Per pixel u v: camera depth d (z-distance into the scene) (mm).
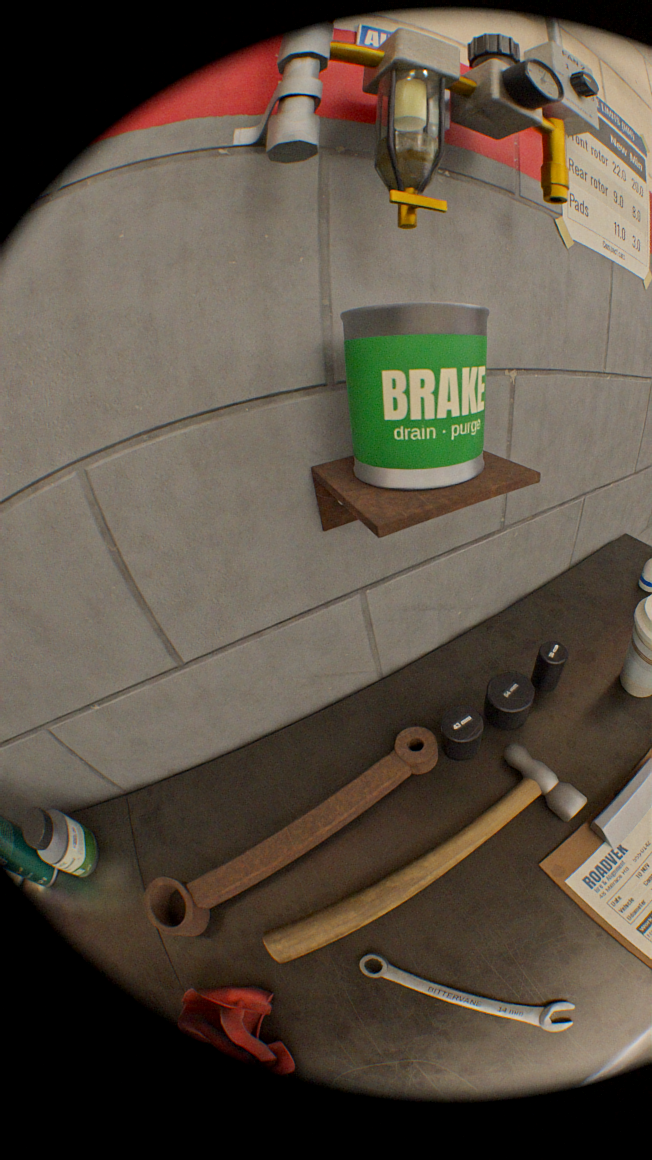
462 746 311
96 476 154
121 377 139
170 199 93
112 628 197
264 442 230
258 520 254
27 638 137
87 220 61
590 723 362
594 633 483
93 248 78
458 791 303
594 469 543
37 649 146
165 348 151
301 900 194
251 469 233
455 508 210
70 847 119
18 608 127
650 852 221
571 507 549
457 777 316
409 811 284
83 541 161
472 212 219
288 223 153
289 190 137
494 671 434
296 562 294
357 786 280
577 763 322
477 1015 109
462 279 255
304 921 166
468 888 218
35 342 81
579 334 376
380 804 288
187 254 126
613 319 402
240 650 292
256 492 243
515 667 438
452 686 415
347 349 184
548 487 481
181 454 192
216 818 245
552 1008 106
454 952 165
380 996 123
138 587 205
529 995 123
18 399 88
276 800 278
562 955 153
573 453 483
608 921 172
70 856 112
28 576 131
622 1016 83
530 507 476
